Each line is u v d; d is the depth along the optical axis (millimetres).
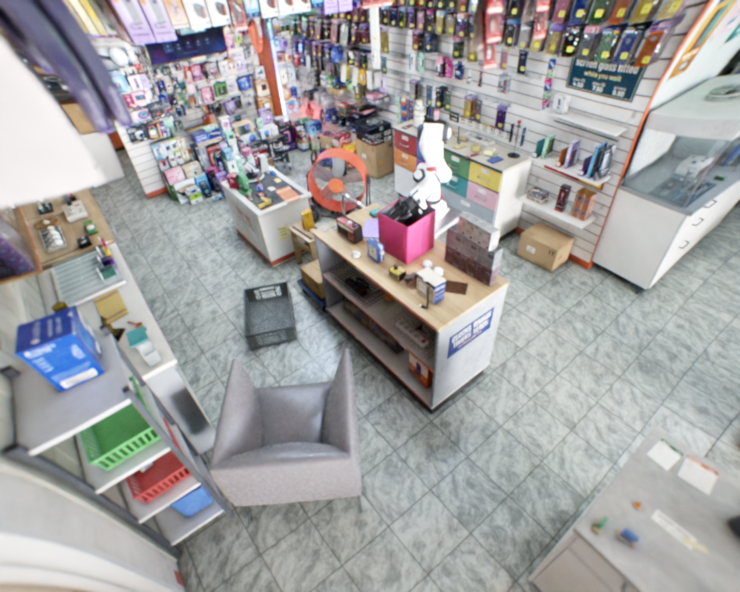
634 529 1407
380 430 2760
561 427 2707
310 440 2207
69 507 1483
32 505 1328
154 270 4199
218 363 3254
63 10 842
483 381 3010
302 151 6205
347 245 2776
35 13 831
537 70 3331
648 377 2949
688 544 1383
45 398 1508
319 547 2245
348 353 2332
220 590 2097
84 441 1653
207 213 4992
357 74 4891
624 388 2895
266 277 4024
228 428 2021
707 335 3211
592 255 3764
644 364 3038
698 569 1343
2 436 1364
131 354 2188
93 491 1607
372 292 3007
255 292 3866
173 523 2226
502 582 2067
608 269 3871
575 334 3297
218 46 4800
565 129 3396
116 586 1634
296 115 6641
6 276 1996
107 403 1479
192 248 4454
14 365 1689
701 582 1324
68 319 1474
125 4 1666
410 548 2221
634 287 3670
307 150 6214
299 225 3872
